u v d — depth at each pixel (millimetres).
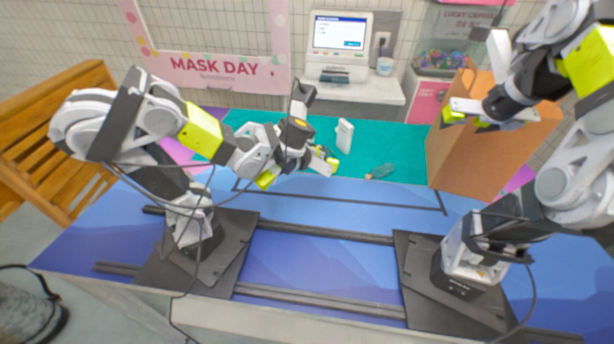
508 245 349
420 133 919
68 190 1122
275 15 1055
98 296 622
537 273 504
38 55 1738
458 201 656
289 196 655
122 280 474
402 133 916
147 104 263
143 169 314
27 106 956
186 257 478
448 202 652
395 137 893
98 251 519
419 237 526
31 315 971
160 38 1527
